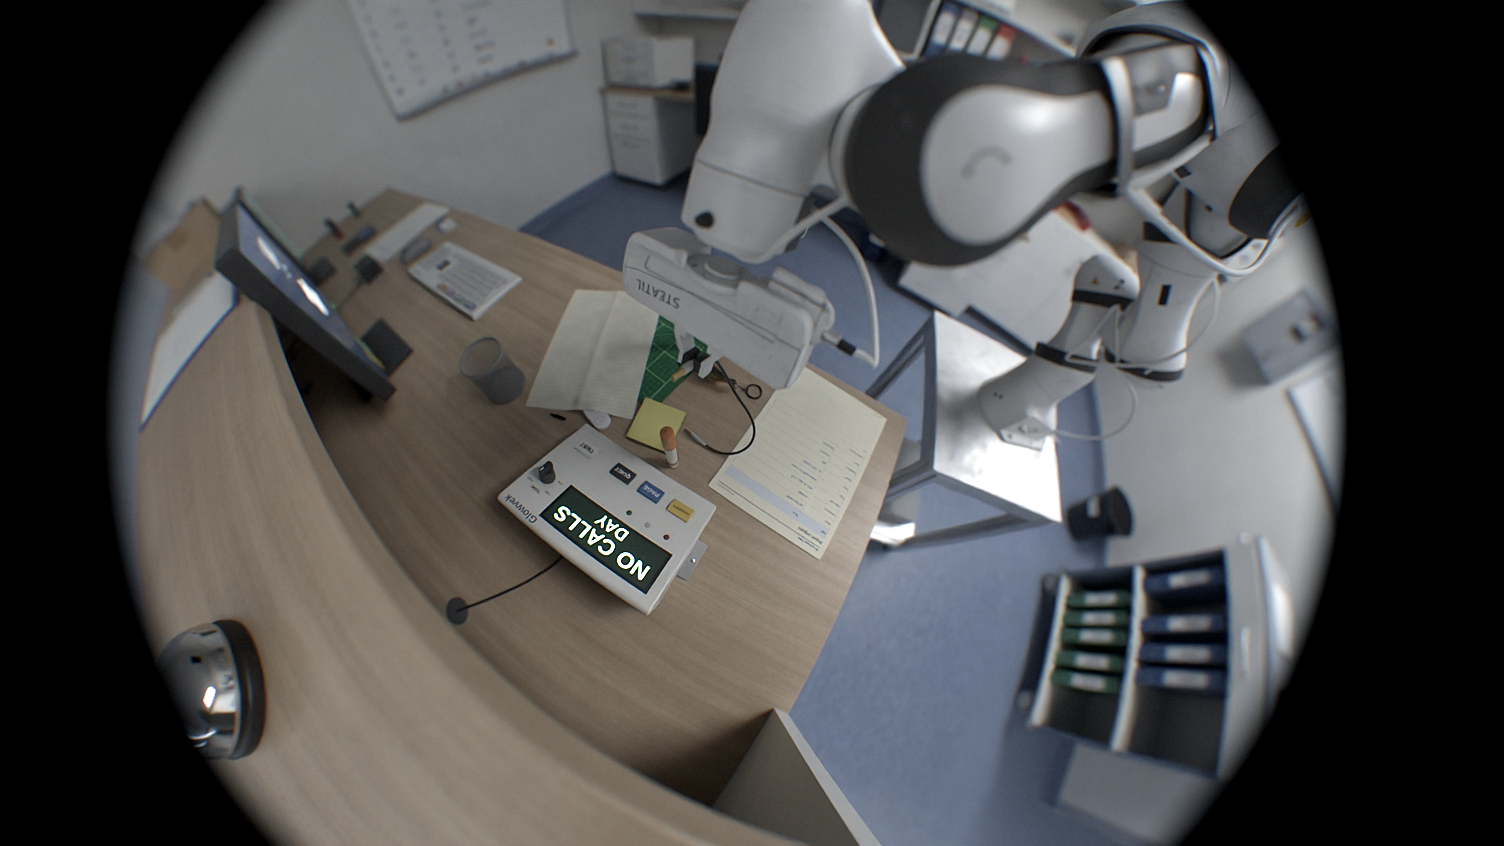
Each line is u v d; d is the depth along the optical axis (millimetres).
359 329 569
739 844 83
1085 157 78
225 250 127
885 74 131
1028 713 871
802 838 154
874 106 95
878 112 95
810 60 119
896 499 1030
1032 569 1176
